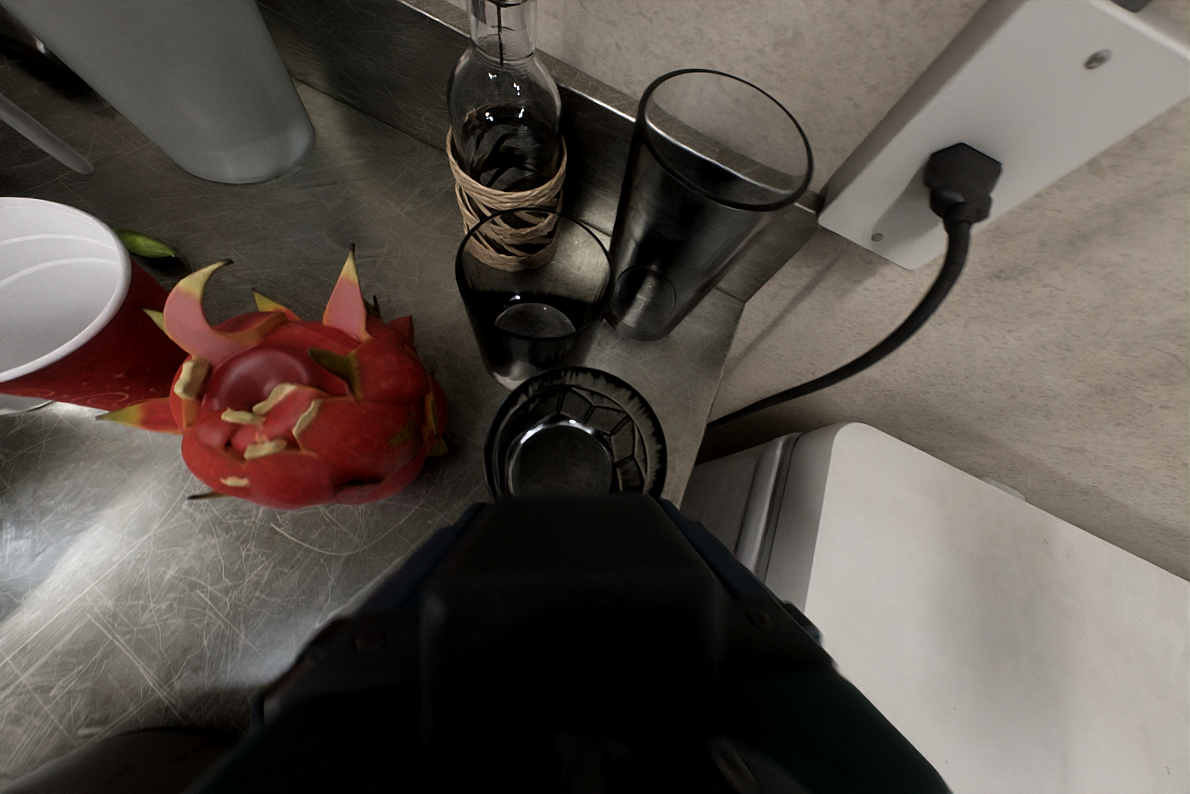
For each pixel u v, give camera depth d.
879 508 0.288
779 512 0.333
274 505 0.150
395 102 0.300
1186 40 0.145
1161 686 0.287
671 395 0.292
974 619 0.274
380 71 0.281
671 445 0.279
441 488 0.238
